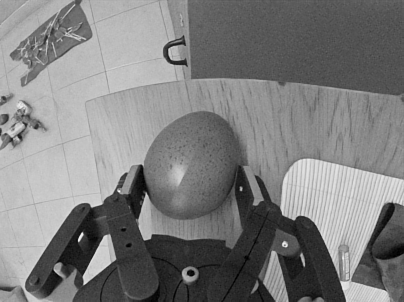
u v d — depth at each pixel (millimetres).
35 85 637
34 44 464
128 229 73
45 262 88
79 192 935
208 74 185
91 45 435
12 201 1162
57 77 584
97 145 139
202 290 56
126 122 118
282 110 59
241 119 80
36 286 82
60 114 710
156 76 460
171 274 64
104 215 97
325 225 81
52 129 774
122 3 258
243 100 70
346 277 78
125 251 68
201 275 60
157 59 407
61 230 95
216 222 134
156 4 231
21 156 935
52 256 88
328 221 78
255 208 67
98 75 532
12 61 558
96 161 149
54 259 86
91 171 841
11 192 1121
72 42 434
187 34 101
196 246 65
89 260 109
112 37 386
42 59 518
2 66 587
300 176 77
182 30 124
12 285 1742
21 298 1716
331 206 71
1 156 984
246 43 83
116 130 125
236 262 51
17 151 923
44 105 701
